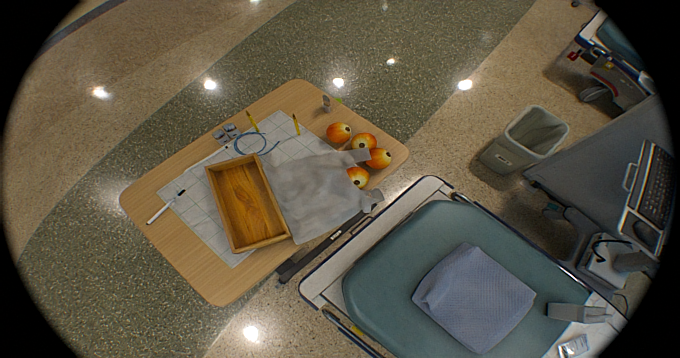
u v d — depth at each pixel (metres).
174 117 1.950
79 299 1.461
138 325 1.422
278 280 1.500
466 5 2.471
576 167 1.428
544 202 1.713
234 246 0.717
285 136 0.898
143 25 2.368
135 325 1.421
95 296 1.474
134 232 1.629
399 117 1.951
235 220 0.781
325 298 1.038
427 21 2.356
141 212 0.799
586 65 2.203
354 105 1.989
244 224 0.776
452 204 1.034
